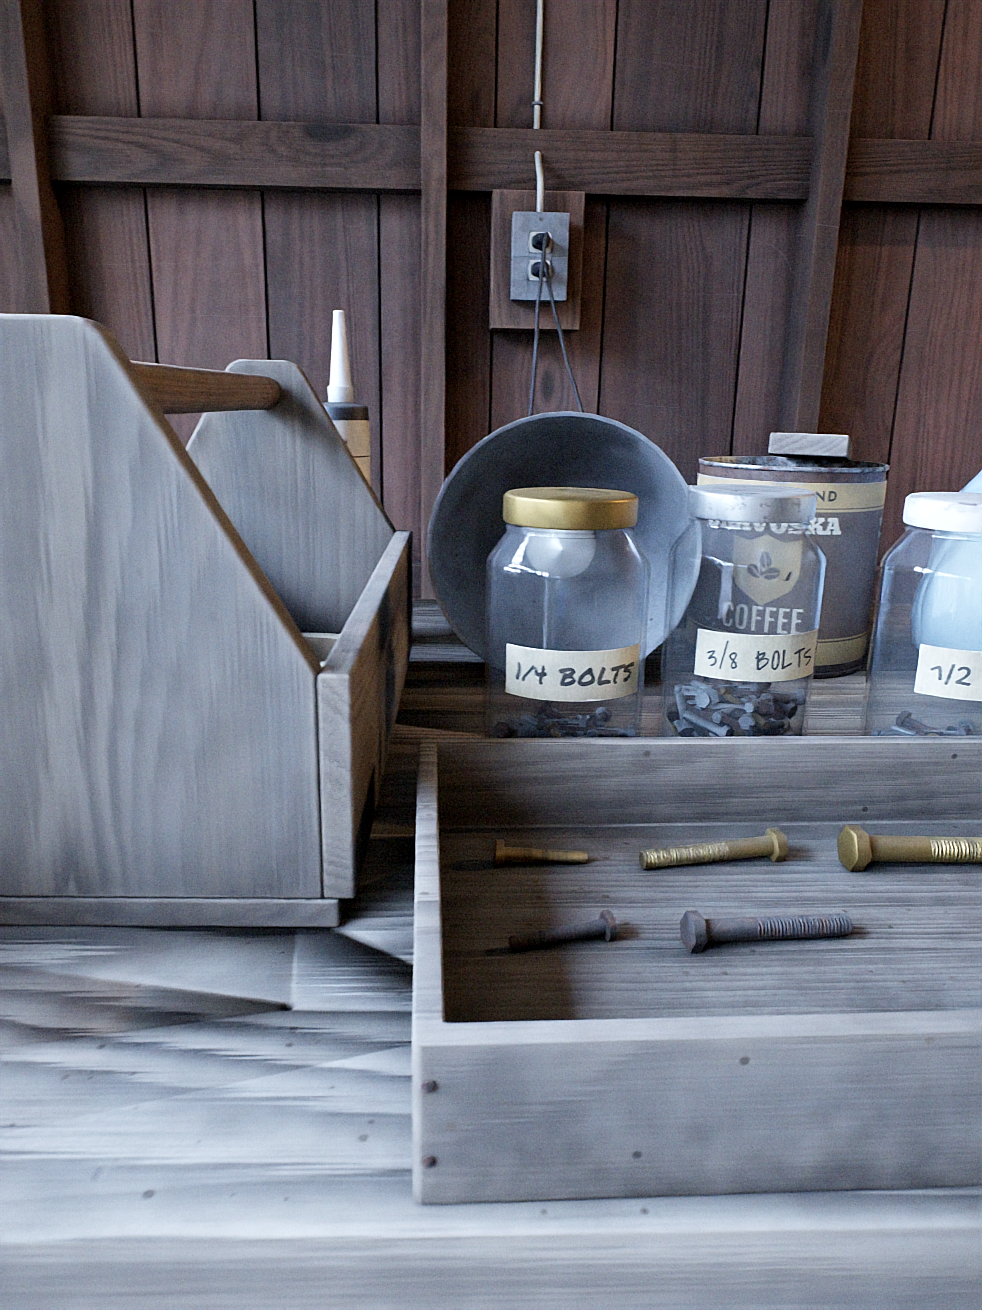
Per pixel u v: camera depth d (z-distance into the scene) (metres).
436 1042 0.258
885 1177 0.279
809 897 0.429
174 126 1.448
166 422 0.366
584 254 1.559
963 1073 0.271
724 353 1.609
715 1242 0.269
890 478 1.675
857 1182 0.279
